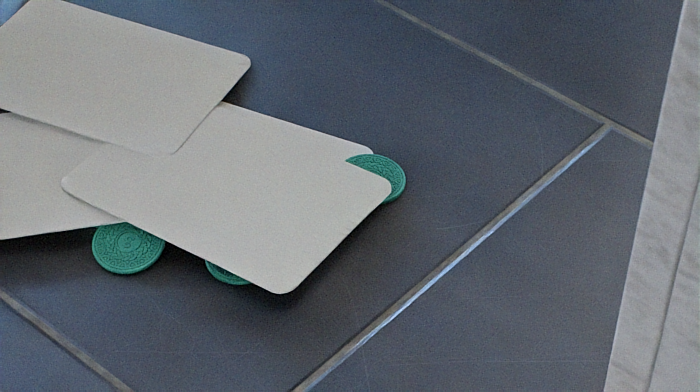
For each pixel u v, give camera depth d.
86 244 0.740
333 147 0.781
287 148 0.774
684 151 0.453
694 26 0.422
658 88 0.809
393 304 0.710
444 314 0.705
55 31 0.844
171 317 0.707
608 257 0.727
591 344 0.690
